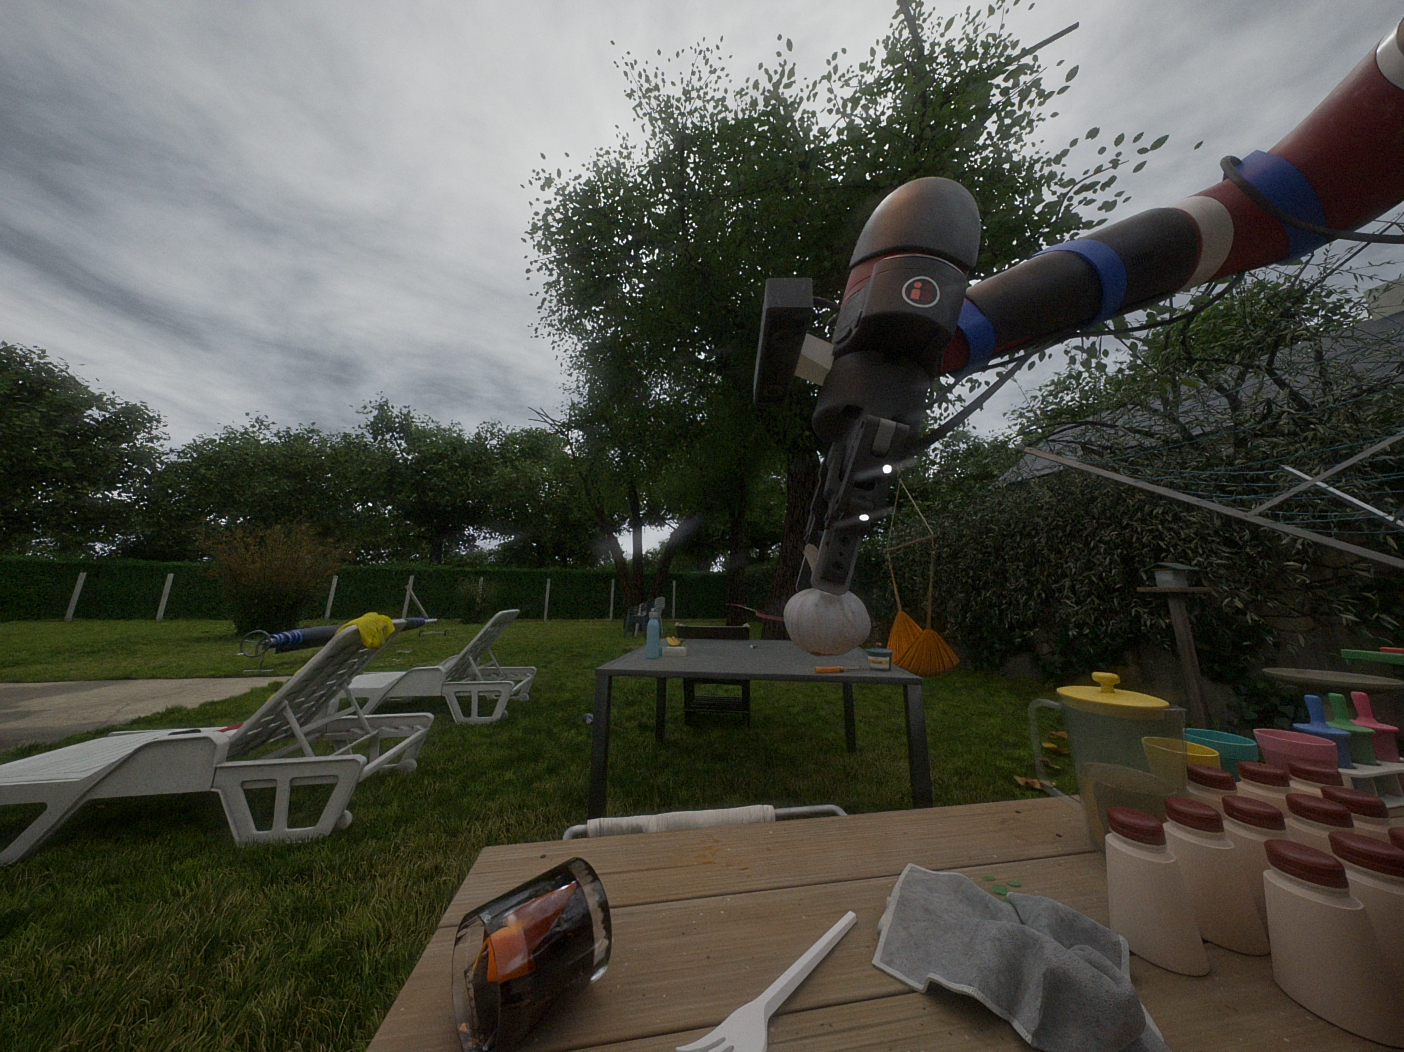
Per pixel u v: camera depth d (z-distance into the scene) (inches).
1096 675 21.33
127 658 248.12
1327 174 13.55
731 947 14.51
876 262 10.88
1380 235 12.02
